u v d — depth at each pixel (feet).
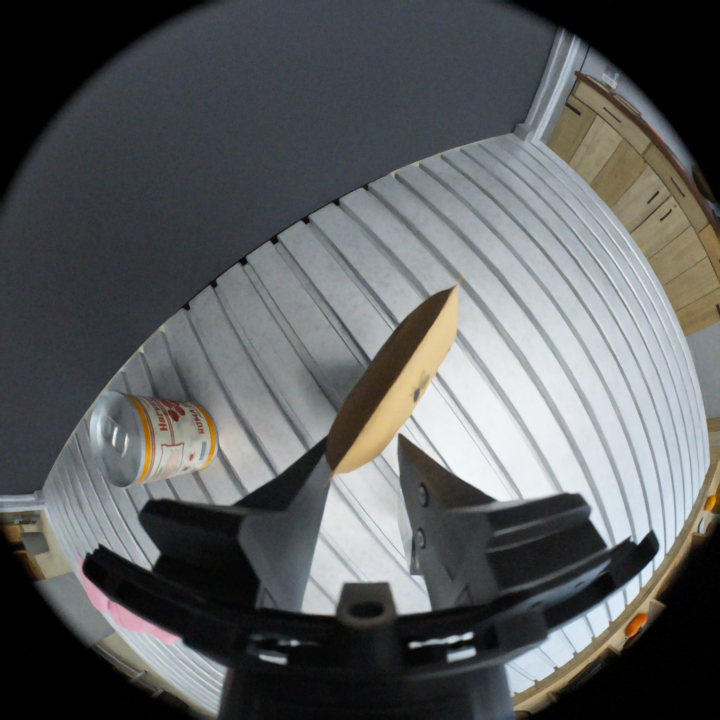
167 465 0.569
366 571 0.724
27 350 0.406
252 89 0.391
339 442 0.304
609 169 2.258
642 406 0.747
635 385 0.767
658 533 0.587
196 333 0.922
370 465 0.790
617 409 0.769
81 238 0.394
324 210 0.958
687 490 0.594
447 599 0.186
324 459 0.336
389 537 0.744
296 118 0.547
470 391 0.813
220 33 0.184
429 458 0.312
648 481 0.674
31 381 0.475
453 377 0.823
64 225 0.319
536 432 0.775
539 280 0.878
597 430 0.780
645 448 0.710
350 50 0.381
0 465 0.353
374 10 0.244
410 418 0.847
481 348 0.835
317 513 0.305
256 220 0.824
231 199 0.681
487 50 0.435
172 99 0.288
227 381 0.857
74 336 0.580
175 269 0.754
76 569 0.690
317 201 0.920
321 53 0.364
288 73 0.392
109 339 0.735
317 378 0.884
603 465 0.725
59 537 0.733
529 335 0.834
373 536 0.751
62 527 0.749
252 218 0.805
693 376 0.725
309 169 0.757
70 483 0.811
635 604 0.914
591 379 0.790
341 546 0.745
